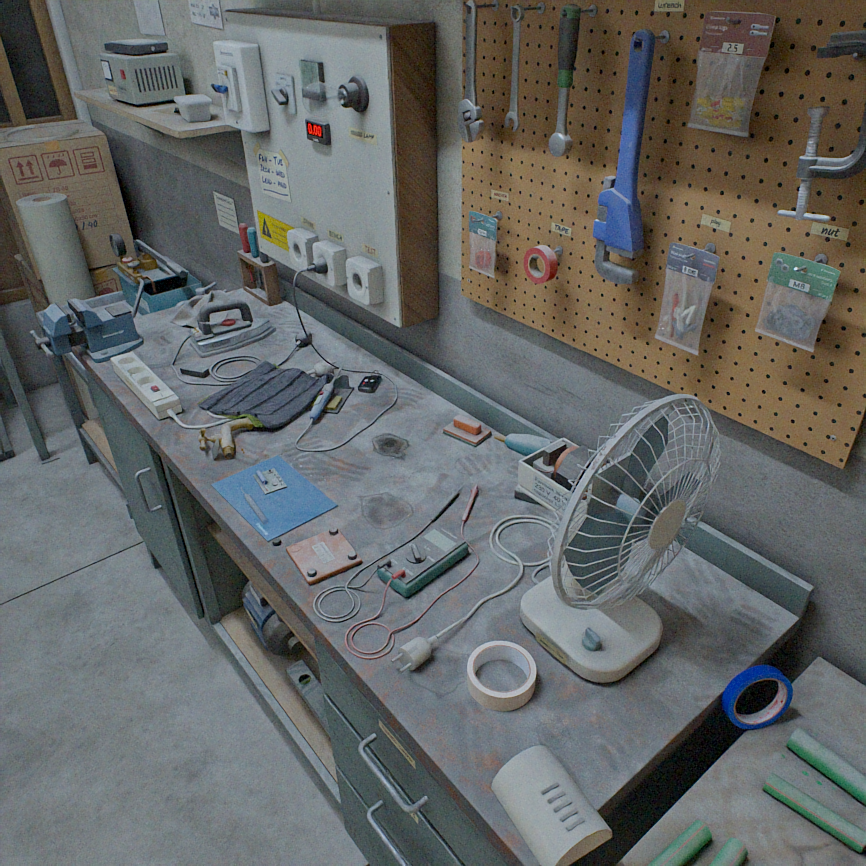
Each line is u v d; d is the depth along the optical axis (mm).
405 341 1778
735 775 964
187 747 1887
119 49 2063
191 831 1706
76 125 2930
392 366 1802
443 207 1475
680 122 979
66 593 2352
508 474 1428
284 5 1658
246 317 1916
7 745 1899
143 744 1896
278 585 1195
